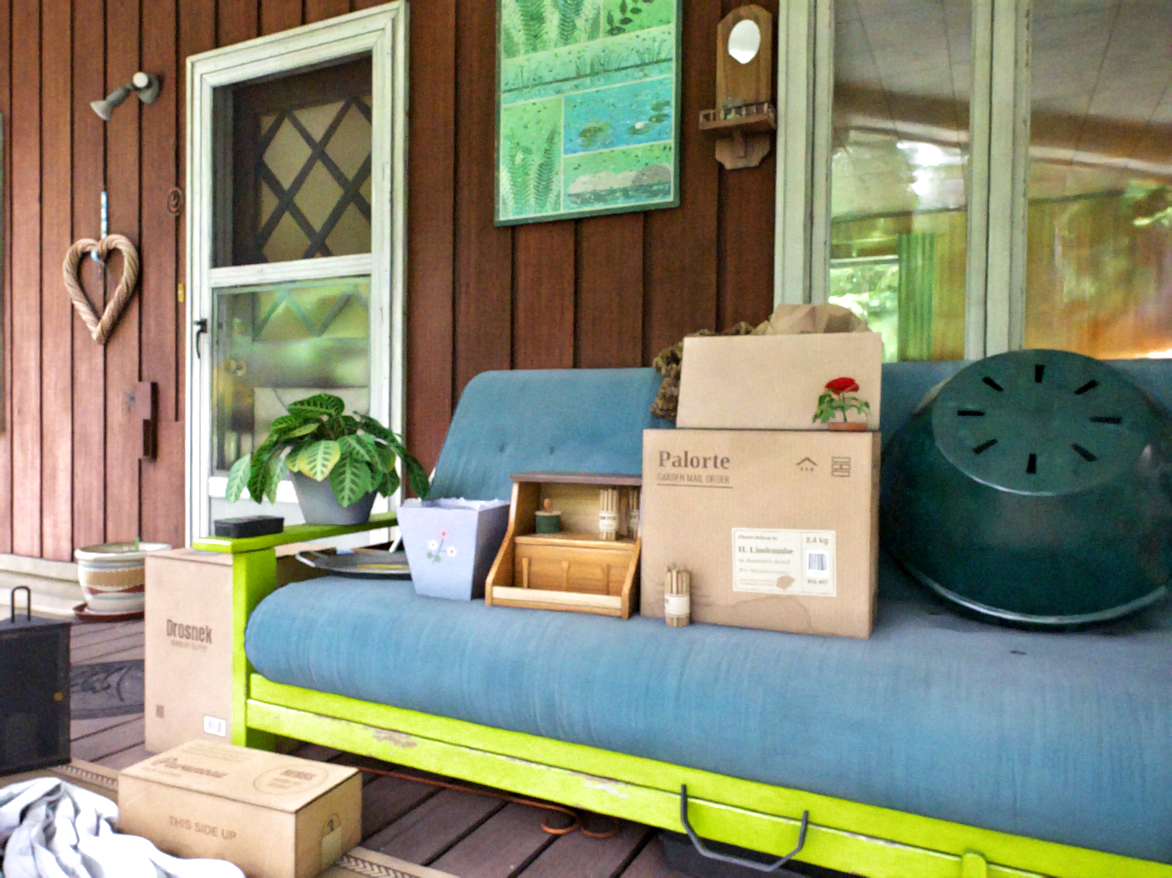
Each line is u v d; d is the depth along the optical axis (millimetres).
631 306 2412
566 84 2477
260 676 1528
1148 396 1214
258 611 1501
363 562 1738
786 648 1131
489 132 2619
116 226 3431
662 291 2369
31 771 1669
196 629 1717
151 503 3357
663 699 1133
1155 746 898
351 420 1920
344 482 1649
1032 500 1159
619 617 1291
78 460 3563
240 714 1551
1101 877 941
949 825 1011
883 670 1062
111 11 3427
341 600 1450
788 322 1463
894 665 1066
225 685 1681
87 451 3535
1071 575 1174
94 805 1467
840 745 1028
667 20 2333
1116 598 1188
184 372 3260
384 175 2764
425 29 2723
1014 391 1278
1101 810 905
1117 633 1268
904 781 996
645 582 1302
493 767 1304
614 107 2409
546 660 1227
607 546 1380
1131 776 895
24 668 1658
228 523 1553
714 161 2295
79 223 3538
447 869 1338
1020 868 979
